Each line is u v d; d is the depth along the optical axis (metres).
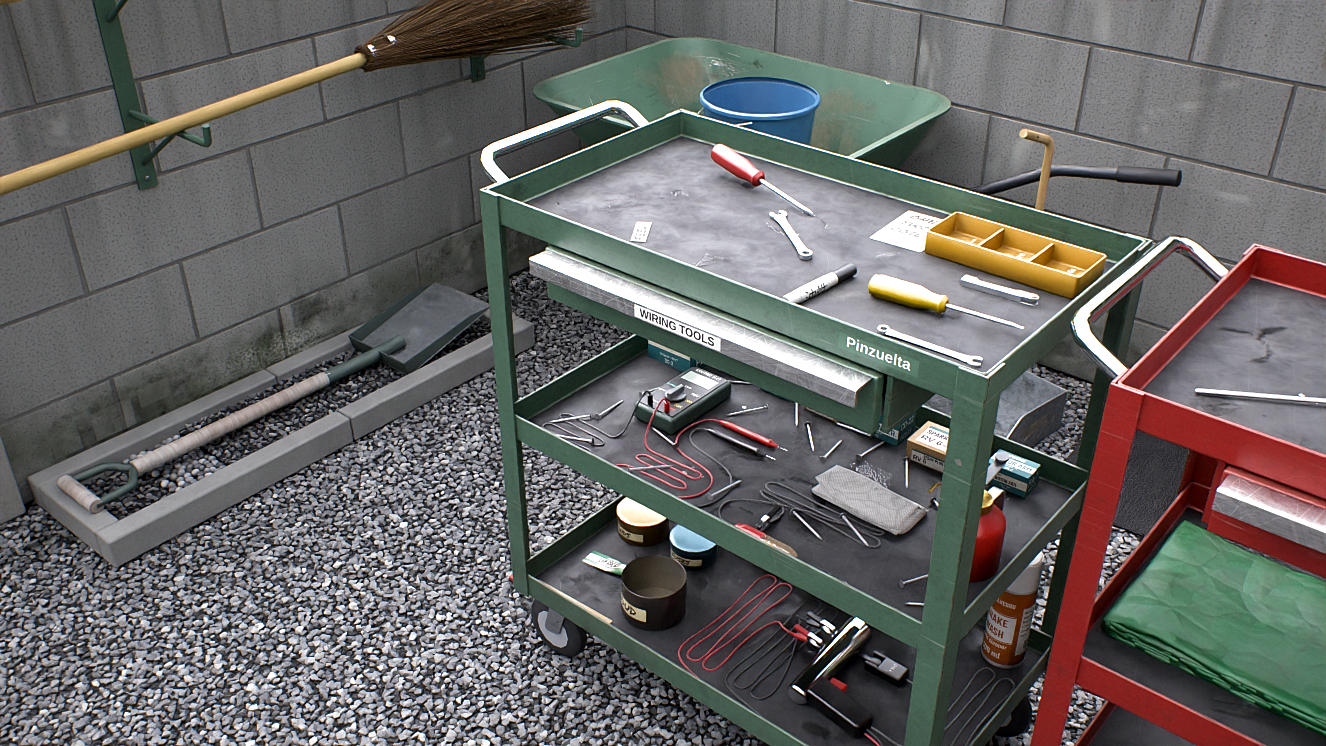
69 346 2.421
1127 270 1.392
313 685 2.049
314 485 2.520
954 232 1.614
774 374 1.374
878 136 2.856
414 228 3.008
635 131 1.850
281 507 2.466
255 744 1.942
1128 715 1.776
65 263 2.357
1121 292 1.359
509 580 2.274
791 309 1.372
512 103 3.120
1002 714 1.747
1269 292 1.473
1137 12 2.448
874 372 1.333
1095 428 1.664
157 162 2.436
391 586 2.258
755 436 1.826
